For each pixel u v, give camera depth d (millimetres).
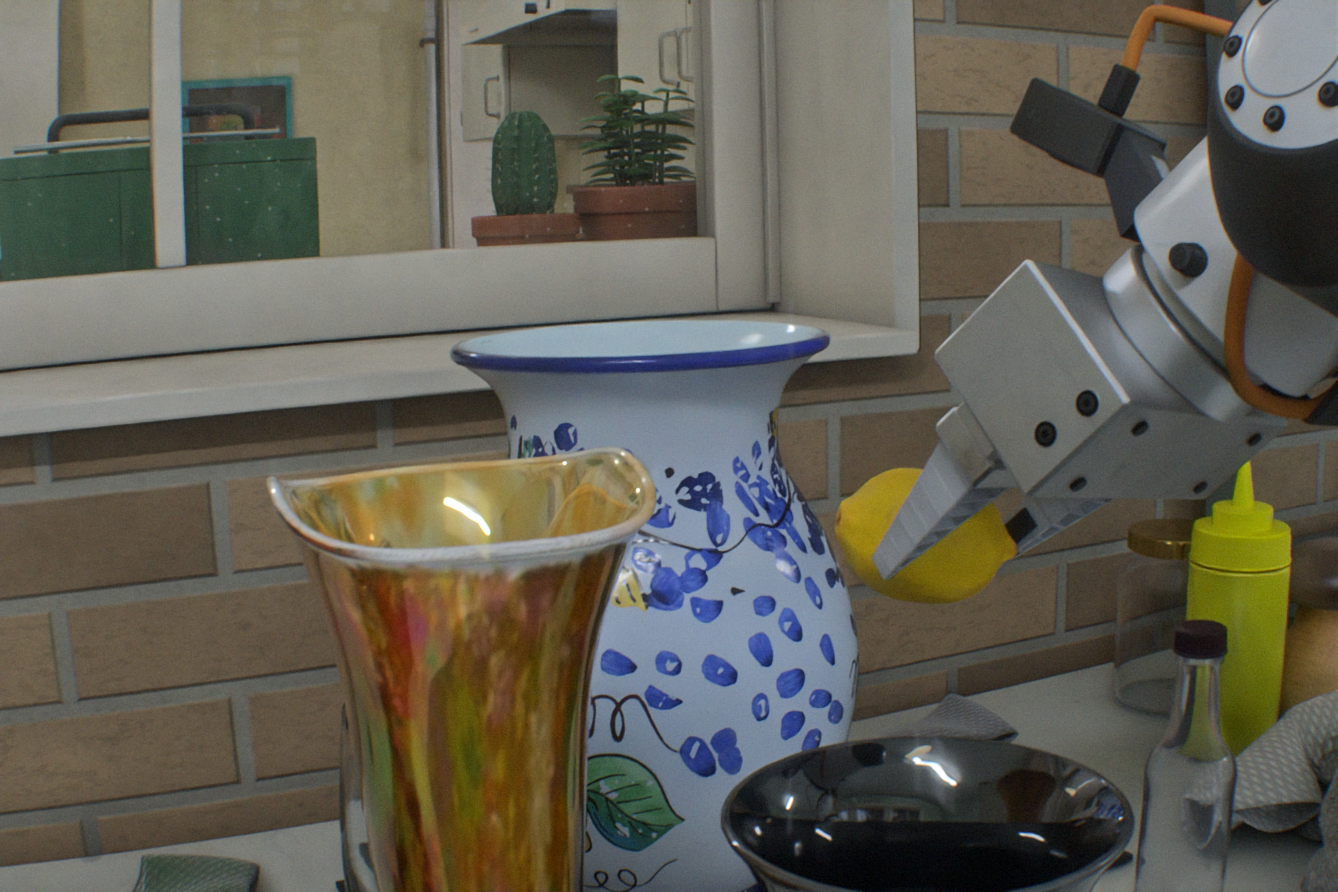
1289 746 814
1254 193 335
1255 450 550
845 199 1106
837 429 1055
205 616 877
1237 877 780
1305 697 952
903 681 1113
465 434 935
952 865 498
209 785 891
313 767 920
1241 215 346
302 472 892
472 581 398
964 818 497
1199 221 458
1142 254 499
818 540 747
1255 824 806
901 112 1042
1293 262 334
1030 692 1113
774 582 706
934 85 1051
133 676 861
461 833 432
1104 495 507
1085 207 1127
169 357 1009
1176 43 1150
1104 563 1187
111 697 856
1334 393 478
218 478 869
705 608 686
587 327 840
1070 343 464
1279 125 321
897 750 509
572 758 447
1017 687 1125
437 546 505
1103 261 1142
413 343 1038
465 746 424
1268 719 937
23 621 826
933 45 1046
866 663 1095
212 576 876
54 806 847
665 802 690
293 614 901
